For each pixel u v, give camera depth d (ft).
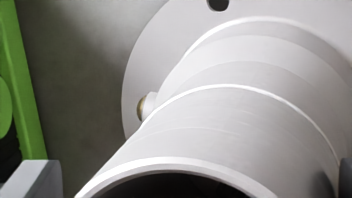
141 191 0.583
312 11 0.681
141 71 0.742
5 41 0.746
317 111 0.555
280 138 0.463
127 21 0.755
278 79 0.567
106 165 0.437
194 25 0.714
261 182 0.391
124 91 0.753
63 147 0.816
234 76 0.558
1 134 0.720
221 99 0.504
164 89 0.655
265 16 0.694
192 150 0.406
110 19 0.759
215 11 0.709
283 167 0.424
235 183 0.390
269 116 0.489
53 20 0.776
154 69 0.738
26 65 0.783
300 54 0.616
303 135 0.495
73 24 0.771
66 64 0.786
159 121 0.485
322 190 0.452
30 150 0.776
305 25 0.687
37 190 0.417
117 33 0.762
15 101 0.761
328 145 0.523
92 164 0.813
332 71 0.620
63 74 0.791
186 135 0.430
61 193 0.491
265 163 0.415
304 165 0.451
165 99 0.641
